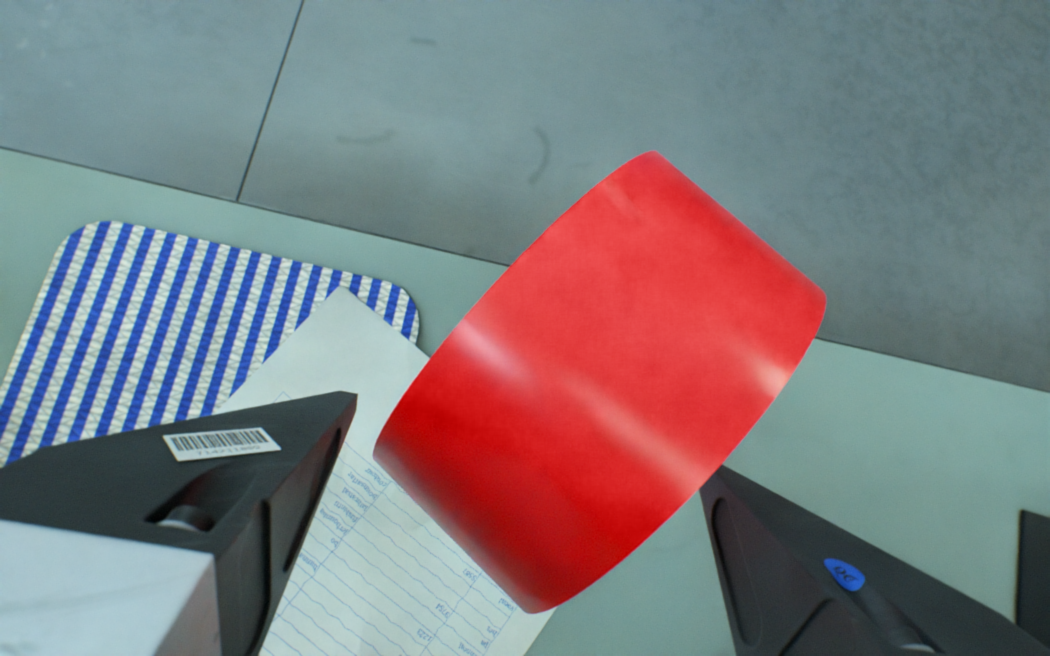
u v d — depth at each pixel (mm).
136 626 52
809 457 368
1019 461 396
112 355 304
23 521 60
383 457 126
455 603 312
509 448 104
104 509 65
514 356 102
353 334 328
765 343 104
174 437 86
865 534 364
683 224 113
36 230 314
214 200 334
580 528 103
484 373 103
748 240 121
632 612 328
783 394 374
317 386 319
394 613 304
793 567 92
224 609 67
